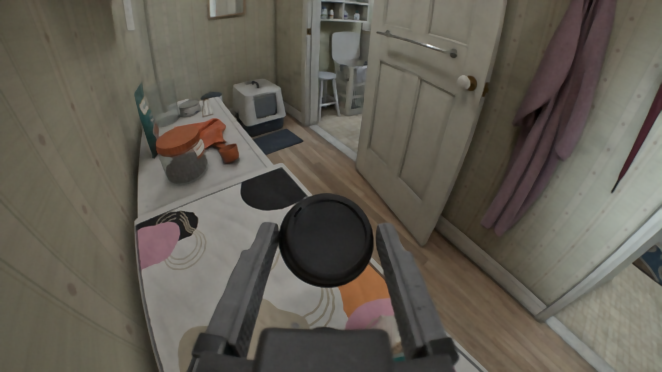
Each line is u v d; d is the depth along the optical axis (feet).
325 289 1.045
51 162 0.513
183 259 1.082
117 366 0.466
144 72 3.554
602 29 1.186
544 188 2.633
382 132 4.762
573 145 1.853
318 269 0.487
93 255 0.656
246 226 1.296
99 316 0.521
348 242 0.522
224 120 2.449
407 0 3.012
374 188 5.552
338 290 1.044
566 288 2.501
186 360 0.701
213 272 1.053
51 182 0.494
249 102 6.501
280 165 1.745
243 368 0.186
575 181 2.186
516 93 2.575
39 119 0.462
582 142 1.976
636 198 1.485
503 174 3.182
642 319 2.391
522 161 2.524
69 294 0.420
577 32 1.390
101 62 1.184
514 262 3.348
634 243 1.530
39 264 0.342
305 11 5.568
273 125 7.418
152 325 0.778
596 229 2.007
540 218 2.787
